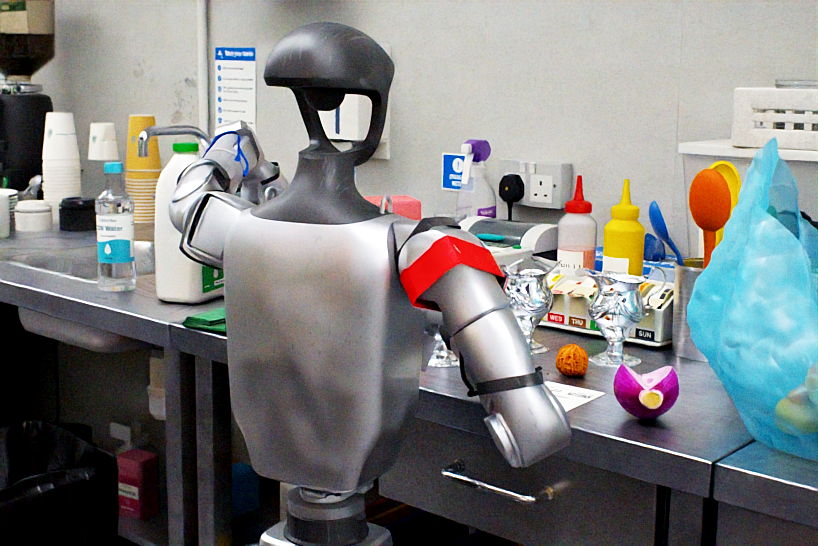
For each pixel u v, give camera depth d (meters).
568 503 1.259
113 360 3.182
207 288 1.819
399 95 2.353
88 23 3.067
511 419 1.079
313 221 1.142
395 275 1.133
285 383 1.179
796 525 1.070
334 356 1.143
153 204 2.767
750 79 1.844
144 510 2.606
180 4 2.796
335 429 1.160
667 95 1.946
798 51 1.786
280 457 1.203
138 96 2.956
